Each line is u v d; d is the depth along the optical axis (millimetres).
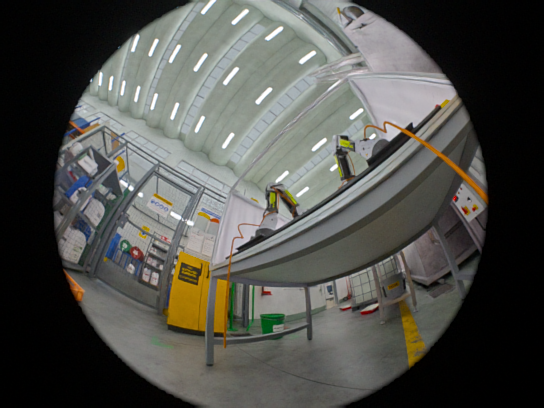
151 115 3977
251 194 8083
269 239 372
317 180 8309
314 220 276
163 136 5155
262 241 427
